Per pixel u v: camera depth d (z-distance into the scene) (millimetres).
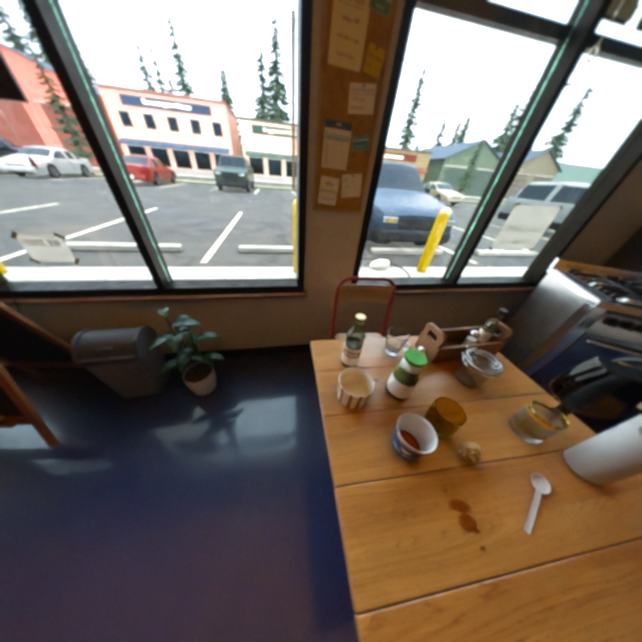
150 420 1222
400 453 473
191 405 1316
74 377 1419
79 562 780
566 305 1254
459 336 839
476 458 473
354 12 717
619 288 1142
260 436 1193
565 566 363
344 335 1298
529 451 520
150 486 976
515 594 334
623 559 376
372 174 1038
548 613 321
